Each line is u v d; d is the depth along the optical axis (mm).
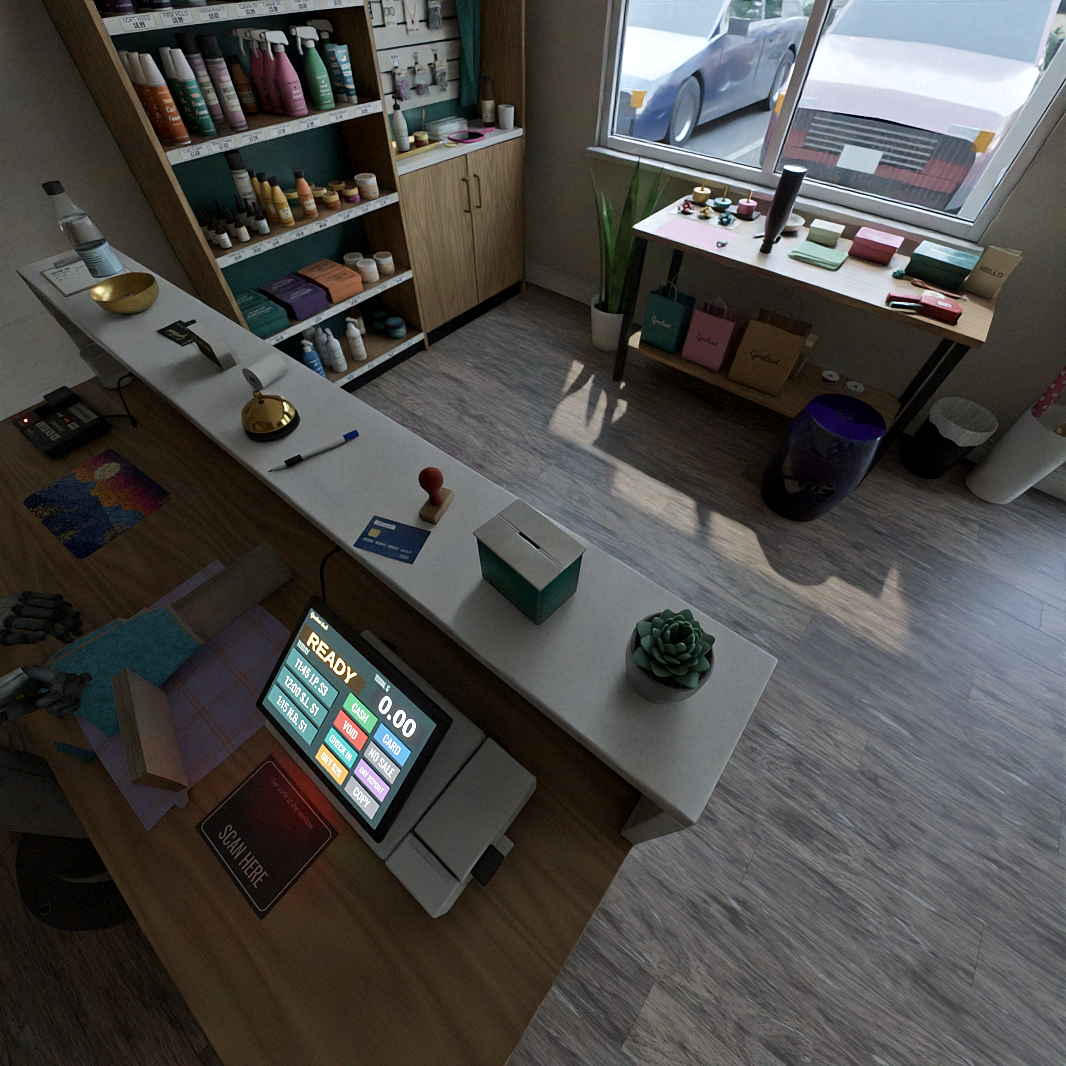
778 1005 1084
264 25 1650
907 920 1180
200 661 813
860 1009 1077
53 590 895
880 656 1619
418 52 2104
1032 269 1697
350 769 570
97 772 704
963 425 2072
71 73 1372
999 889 1216
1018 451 1874
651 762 453
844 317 2196
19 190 1414
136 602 882
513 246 2818
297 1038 536
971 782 1377
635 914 1190
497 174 2445
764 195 2054
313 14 1743
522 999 561
